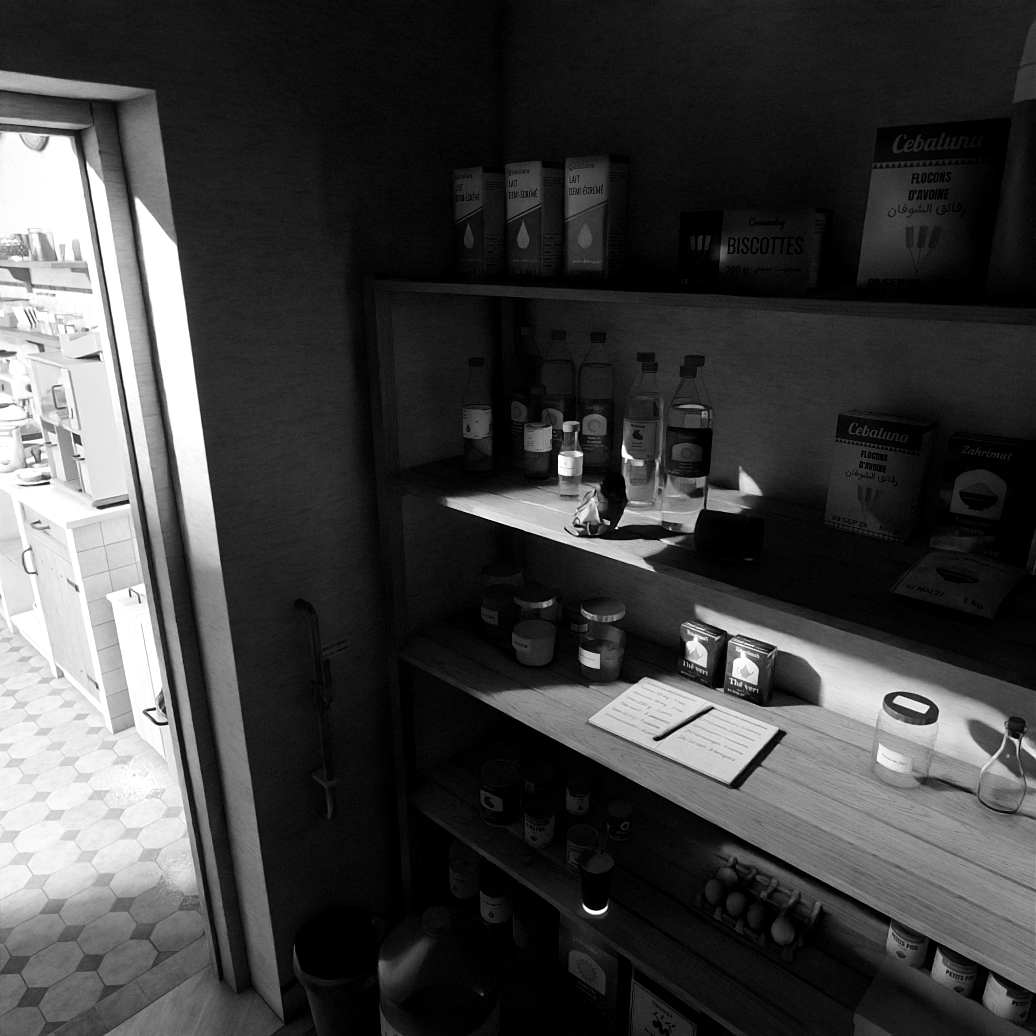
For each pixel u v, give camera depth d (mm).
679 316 1615
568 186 1323
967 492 1241
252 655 1639
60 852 2504
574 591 2013
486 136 1782
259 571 1606
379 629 1882
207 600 1626
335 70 1482
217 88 1335
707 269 1177
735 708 1600
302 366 1572
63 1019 1964
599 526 1342
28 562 3350
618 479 1359
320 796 1865
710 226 1157
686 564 1245
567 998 1877
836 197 1352
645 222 1615
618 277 1347
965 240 958
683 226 1182
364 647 1860
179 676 1736
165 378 1502
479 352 1917
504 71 1764
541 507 1529
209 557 1566
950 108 1209
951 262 972
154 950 2154
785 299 1010
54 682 3477
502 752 2083
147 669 2794
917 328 1316
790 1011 1418
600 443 1707
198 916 2263
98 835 2575
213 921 2003
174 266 1366
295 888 1872
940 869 1187
